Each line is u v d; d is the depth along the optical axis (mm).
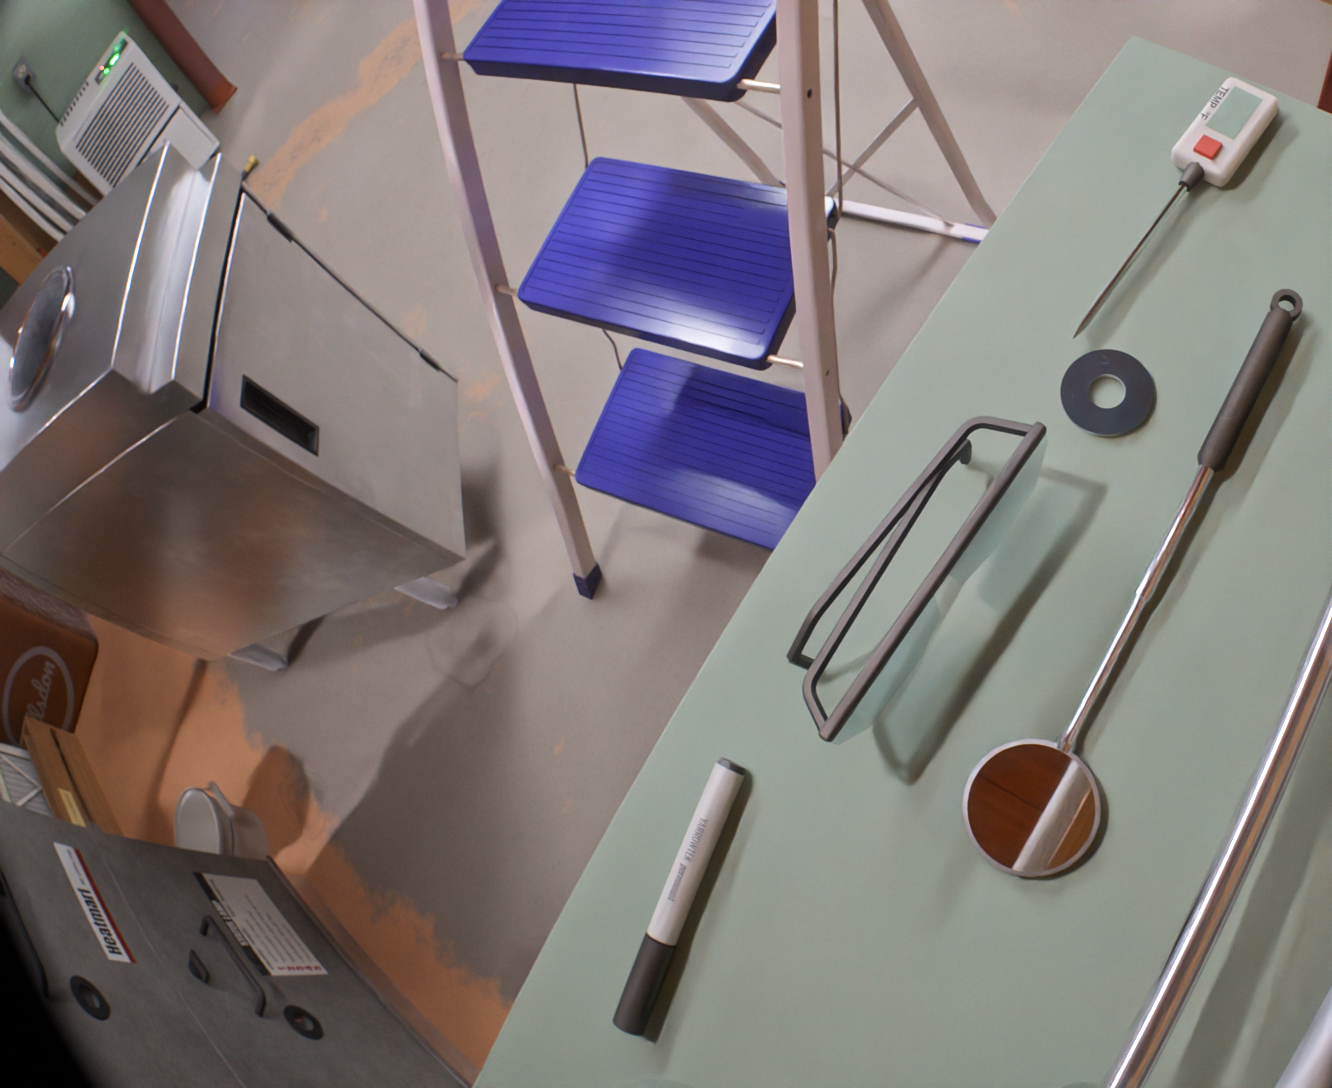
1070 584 416
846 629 368
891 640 358
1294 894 363
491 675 1240
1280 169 502
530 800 1169
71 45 1200
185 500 748
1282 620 408
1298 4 1718
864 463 440
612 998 343
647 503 1082
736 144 1316
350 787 1159
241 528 845
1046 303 471
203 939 696
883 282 1482
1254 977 350
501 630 1267
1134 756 387
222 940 703
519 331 987
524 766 1188
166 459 680
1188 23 1695
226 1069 530
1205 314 467
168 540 784
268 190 1655
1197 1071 335
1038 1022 344
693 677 1244
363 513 942
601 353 1445
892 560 422
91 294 580
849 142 1596
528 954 1080
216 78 1746
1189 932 317
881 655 355
